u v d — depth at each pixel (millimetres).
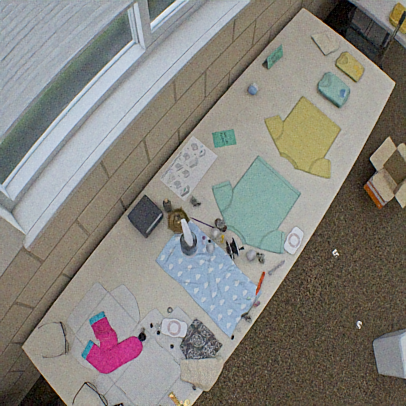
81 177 1178
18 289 1257
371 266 2339
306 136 1796
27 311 1422
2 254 1049
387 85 1917
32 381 1957
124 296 1564
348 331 2210
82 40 886
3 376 1533
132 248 1632
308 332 2217
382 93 1897
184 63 1313
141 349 1489
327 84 1860
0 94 744
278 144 1779
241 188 1711
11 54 704
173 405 1423
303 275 2330
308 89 1889
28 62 768
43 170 1186
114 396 1430
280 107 1850
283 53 1962
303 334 2214
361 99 1879
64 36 817
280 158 1763
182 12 1336
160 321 1533
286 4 1900
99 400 1424
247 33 1711
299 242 1629
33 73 806
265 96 1870
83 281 1585
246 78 1904
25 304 1376
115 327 1523
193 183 1723
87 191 1334
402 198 2214
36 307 1481
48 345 1492
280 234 1644
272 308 2269
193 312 1548
